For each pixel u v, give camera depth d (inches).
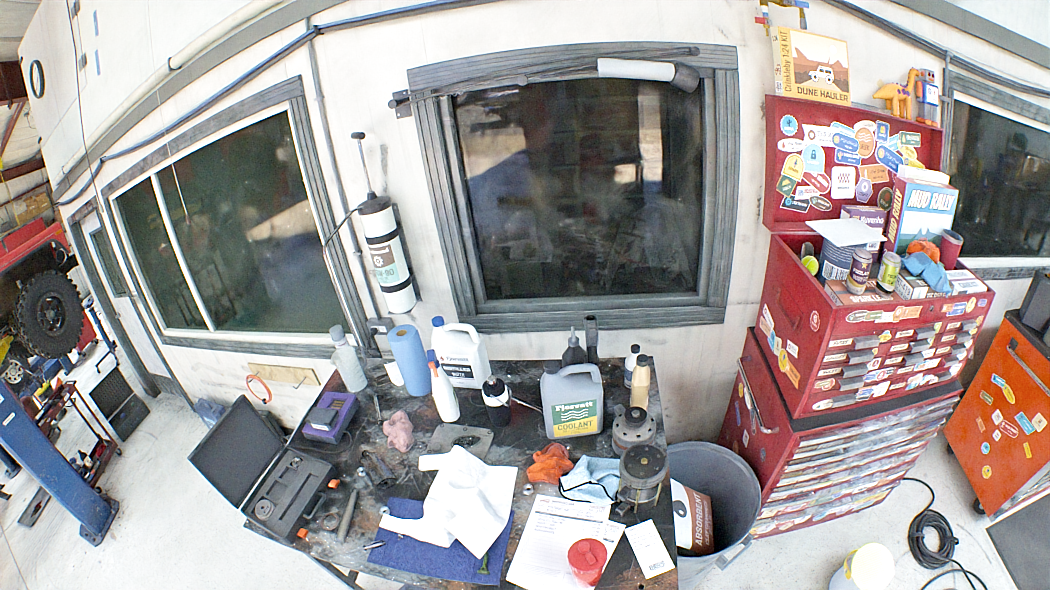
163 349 92.10
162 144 55.79
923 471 53.26
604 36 42.70
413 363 56.96
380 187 56.98
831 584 43.12
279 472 45.92
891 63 33.94
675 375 68.00
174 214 133.34
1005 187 80.79
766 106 42.28
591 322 48.18
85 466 69.90
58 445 80.29
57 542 44.24
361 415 57.23
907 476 54.73
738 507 48.77
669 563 32.79
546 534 38.41
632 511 39.37
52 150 57.88
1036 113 24.15
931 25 27.44
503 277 111.45
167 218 66.90
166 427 98.99
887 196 43.40
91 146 55.03
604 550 29.59
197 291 77.53
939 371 33.64
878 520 50.01
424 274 63.79
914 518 44.99
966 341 30.43
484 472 46.54
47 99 47.82
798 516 47.66
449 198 55.91
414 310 67.74
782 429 41.91
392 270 57.68
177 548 59.29
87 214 72.38
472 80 47.30
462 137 93.17
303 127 52.38
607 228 191.23
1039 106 23.23
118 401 99.00
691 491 53.28
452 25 43.93
